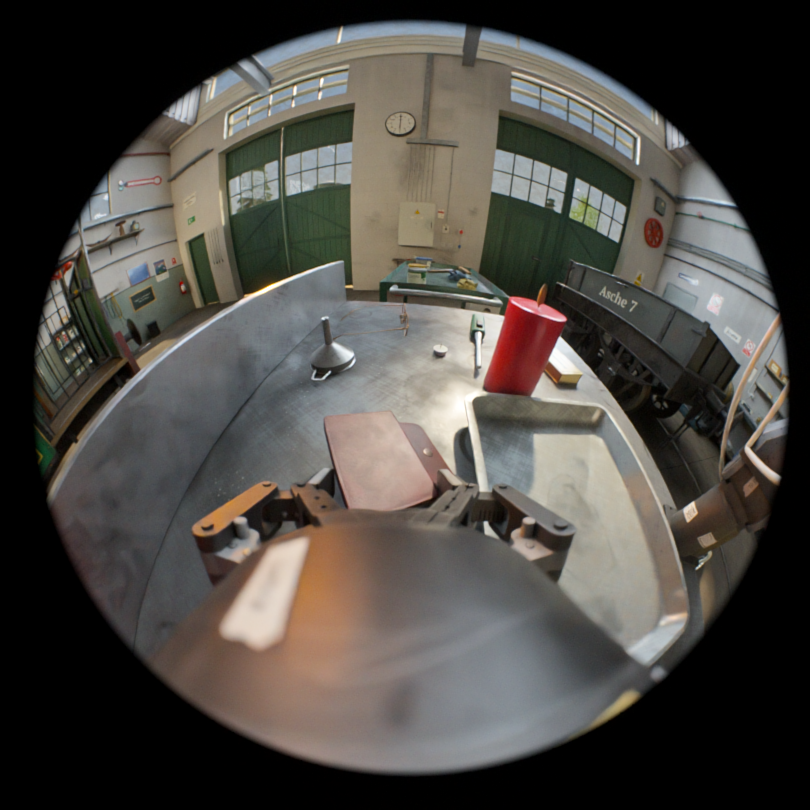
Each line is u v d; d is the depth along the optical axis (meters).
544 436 0.219
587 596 0.086
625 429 0.233
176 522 0.102
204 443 0.162
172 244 2.392
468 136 1.680
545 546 0.054
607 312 1.485
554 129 1.174
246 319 0.211
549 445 0.209
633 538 0.112
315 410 0.233
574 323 2.007
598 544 0.118
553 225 2.700
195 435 0.149
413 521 0.058
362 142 1.852
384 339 0.374
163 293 2.725
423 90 1.037
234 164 1.774
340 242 3.439
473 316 0.451
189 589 0.065
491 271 3.628
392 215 2.860
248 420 0.211
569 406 0.226
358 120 1.508
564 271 3.287
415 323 0.440
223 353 0.183
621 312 1.293
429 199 2.615
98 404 0.467
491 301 0.632
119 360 0.591
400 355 0.334
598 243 2.633
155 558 0.066
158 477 0.097
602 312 1.559
